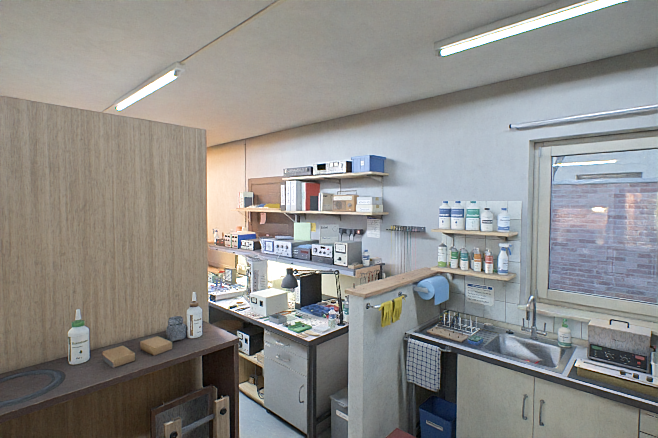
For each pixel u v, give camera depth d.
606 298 2.258
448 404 2.594
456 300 2.818
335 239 3.283
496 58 2.148
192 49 2.030
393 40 1.913
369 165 3.068
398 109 3.147
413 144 3.053
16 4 1.573
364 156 3.095
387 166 3.244
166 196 1.300
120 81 2.568
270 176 4.460
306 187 3.683
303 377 2.620
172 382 1.336
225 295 3.577
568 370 1.918
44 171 1.038
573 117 2.200
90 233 1.127
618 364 1.957
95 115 1.128
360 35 1.857
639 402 1.625
